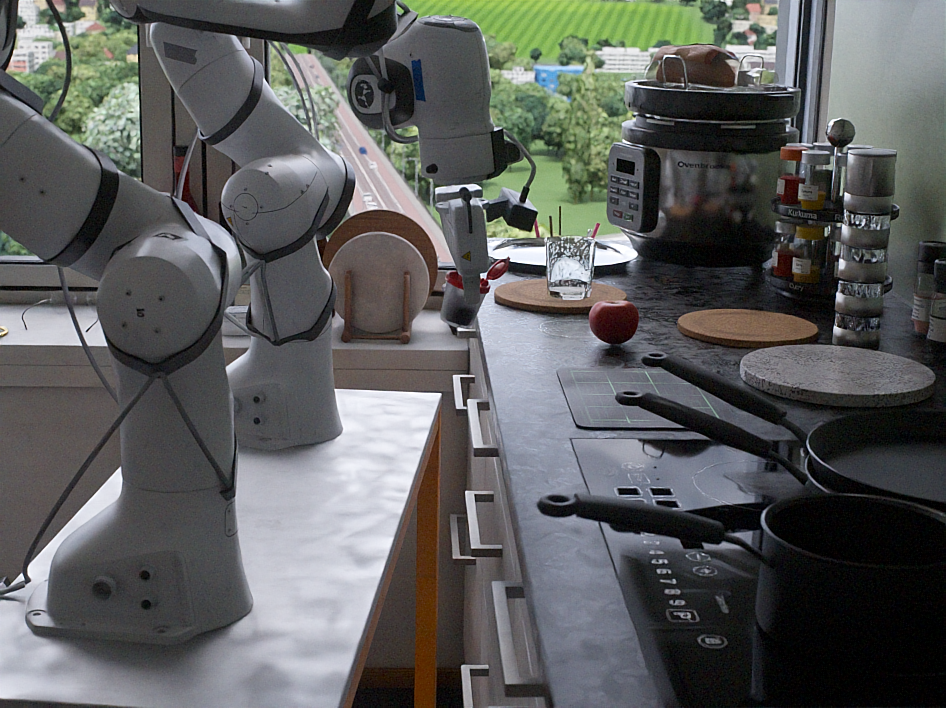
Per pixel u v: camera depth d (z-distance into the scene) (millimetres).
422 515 2292
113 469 2777
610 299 2142
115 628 1417
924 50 2145
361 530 1709
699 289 2276
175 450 1399
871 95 2392
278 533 1693
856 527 1143
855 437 1450
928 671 1024
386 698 2859
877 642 1011
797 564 1030
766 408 1428
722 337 1932
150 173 2962
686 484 1395
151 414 1387
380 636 2884
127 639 1410
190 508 1418
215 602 1442
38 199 1342
